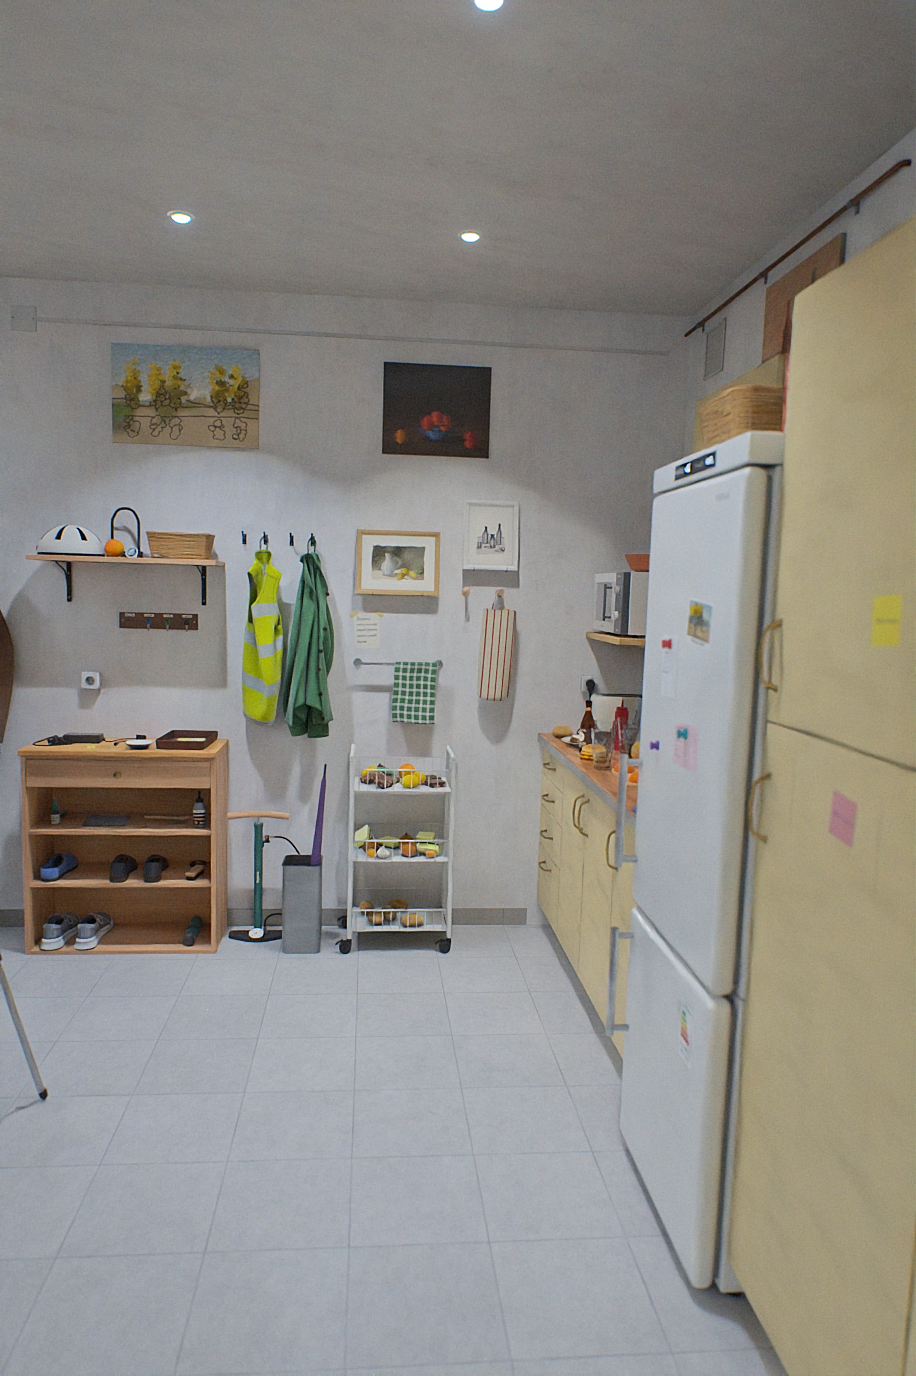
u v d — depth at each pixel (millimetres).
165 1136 2491
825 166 2523
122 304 3700
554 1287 1990
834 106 2216
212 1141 2475
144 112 2339
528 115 2299
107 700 3879
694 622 1992
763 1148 1760
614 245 3137
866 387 1444
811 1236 1568
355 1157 2424
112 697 3880
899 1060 1321
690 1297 1973
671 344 3914
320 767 3994
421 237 3116
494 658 3907
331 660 3925
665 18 1897
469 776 4058
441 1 1863
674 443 3965
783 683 1713
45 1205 2203
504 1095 2743
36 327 3678
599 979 3021
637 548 4005
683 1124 2003
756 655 1794
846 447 1501
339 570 3902
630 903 2686
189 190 2797
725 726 1812
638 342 3901
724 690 1818
